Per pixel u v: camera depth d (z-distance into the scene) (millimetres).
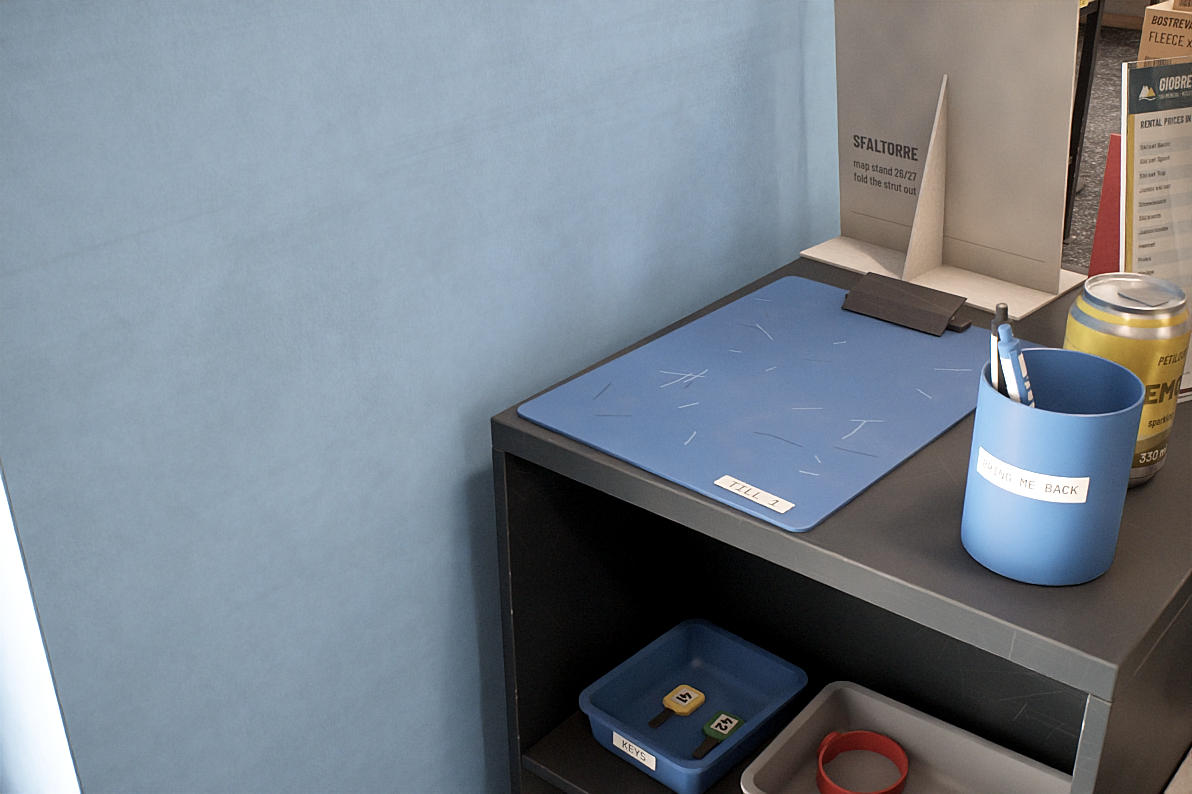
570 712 1014
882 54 1034
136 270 660
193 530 734
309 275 748
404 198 788
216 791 804
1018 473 657
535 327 917
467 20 787
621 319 994
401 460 850
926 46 1002
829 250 1120
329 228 749
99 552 690
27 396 633
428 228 810
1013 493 664
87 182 626
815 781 942
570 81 874
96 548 688
